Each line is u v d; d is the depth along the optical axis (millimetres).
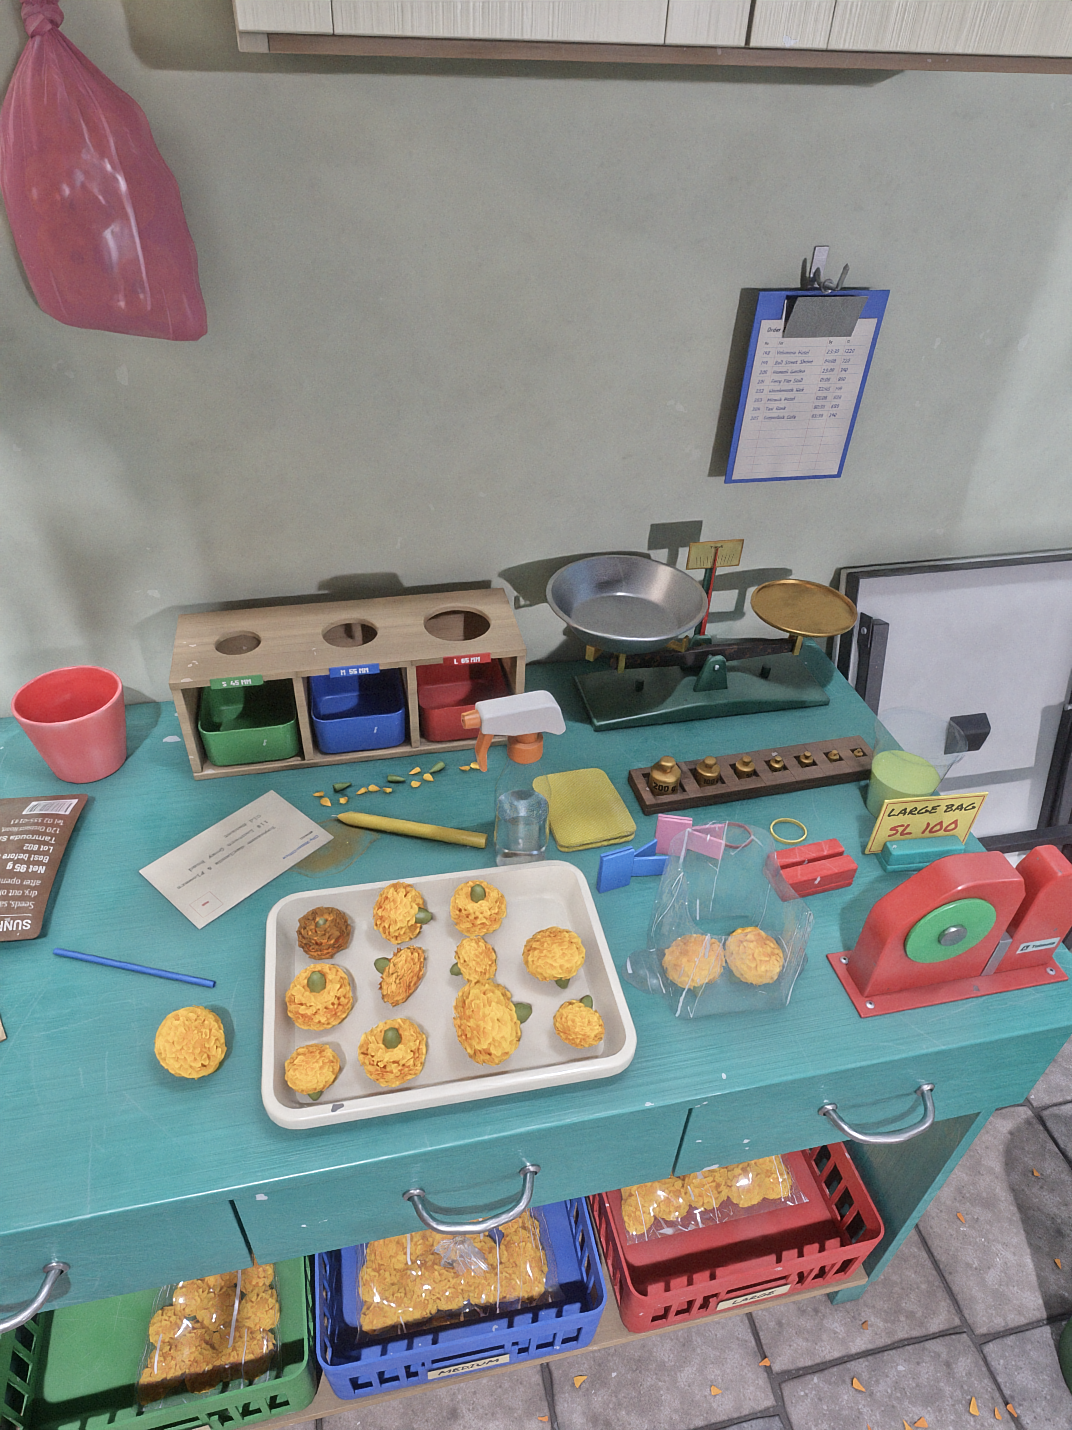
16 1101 713
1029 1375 1241
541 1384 1215
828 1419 1195
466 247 876
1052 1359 1256
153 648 1072
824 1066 759
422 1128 707
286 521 1009
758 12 577
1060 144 936
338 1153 689
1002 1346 1267
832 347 987
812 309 944
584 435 1022
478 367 950
